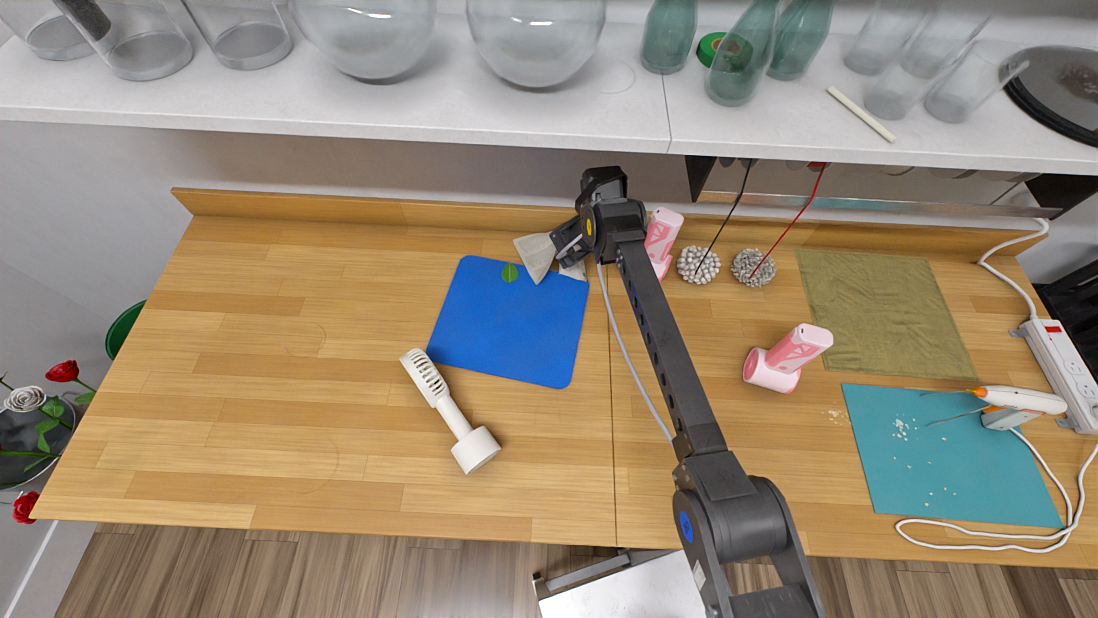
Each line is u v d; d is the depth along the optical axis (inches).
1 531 46.89
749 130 19.18
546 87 20.23
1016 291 35.72
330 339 32.06
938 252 37.43
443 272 35.12
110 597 53.11
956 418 30.38
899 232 35.40
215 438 28.50
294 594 53.75
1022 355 32.94
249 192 34.95
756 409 30.39
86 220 39.35
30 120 19.27
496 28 22.41
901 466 28.73
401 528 26.29
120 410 29.20
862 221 35.35
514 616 53.27
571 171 32.04
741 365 31.95
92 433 28.44
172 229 39.97
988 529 27.12
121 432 28.52
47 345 50.41
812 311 34.25
